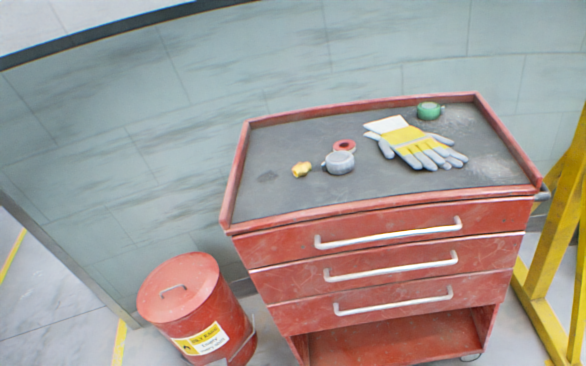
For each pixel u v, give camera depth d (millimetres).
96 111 843
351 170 752
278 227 706
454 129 837
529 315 1564
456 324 1394
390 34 914
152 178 1071
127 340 1609
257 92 958
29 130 813
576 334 1277
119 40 729
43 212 1017
